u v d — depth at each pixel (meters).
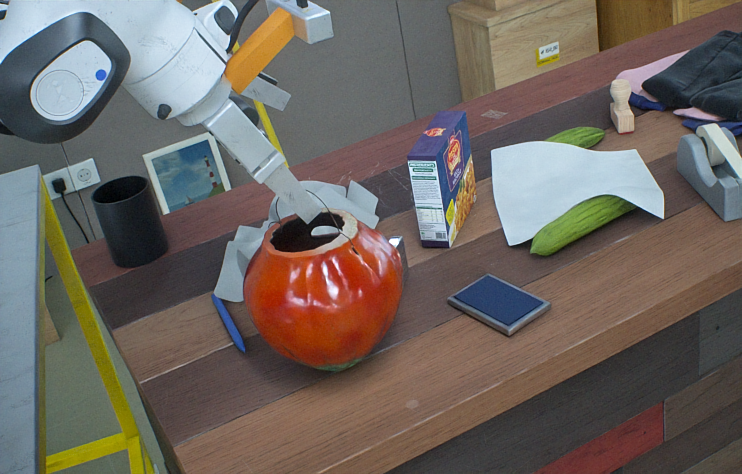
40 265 1.426
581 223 1.148
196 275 1.248
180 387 1.045
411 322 1.081
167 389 1.045
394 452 0.932
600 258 1.131
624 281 1.083
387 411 0.956
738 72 1.493
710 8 3.237
